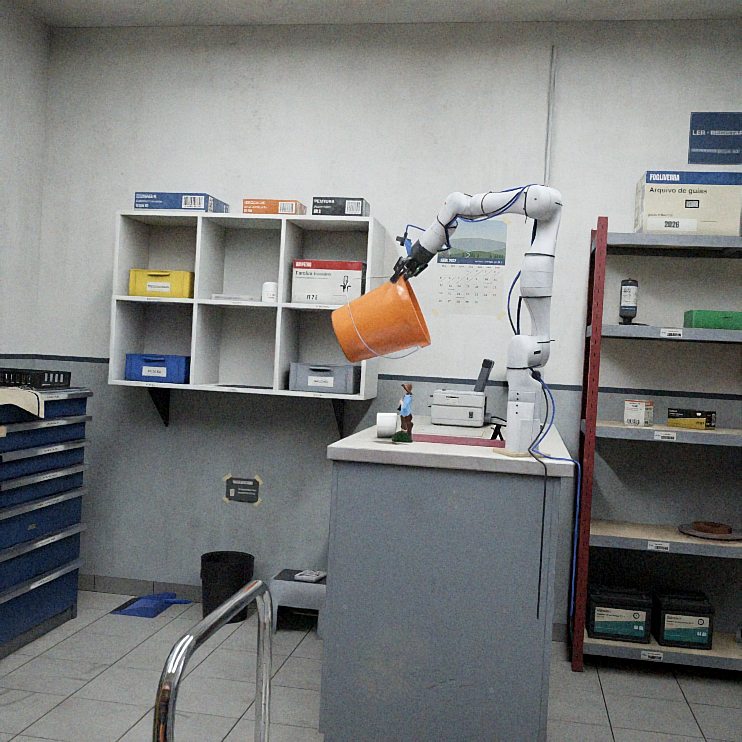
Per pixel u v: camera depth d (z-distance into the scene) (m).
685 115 3.651
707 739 2.845
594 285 3.377
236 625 3.749
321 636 3.623
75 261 4.136
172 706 0.990
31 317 4.127
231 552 3.968
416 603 2.411
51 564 3.480
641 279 3.689
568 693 3.178
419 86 3.844
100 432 4.122
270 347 3.961
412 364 3.862
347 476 2.441
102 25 4.080
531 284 2.403
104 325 4.113
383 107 3.872
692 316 3.382
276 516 3.977
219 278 3.940
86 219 4.124
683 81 3.651
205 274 3.766
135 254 3.916
